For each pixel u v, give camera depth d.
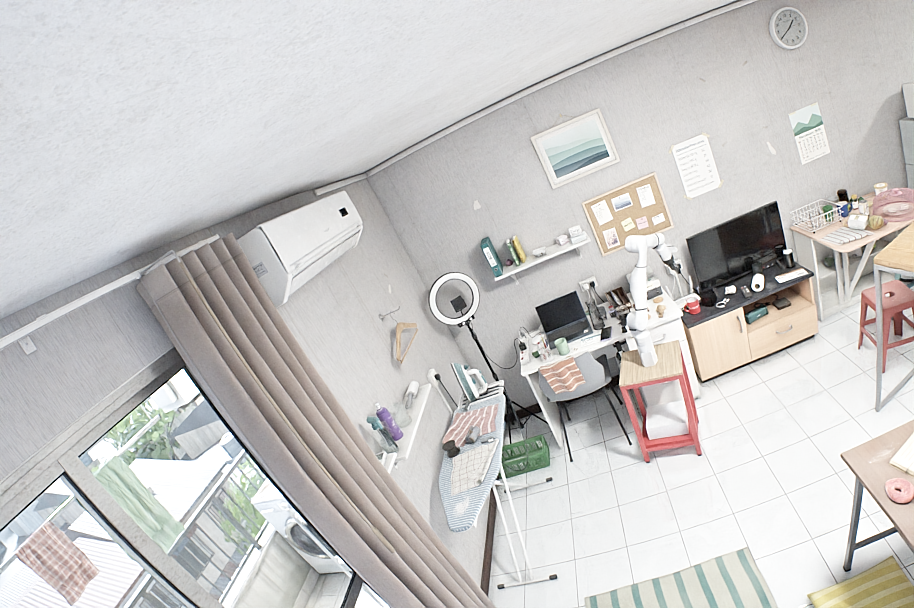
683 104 2.436
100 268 0.911
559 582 2.042
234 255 1.213
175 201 0.824
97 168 0.439
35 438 0.666
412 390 2.192
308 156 1.249
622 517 2.221
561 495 2.610
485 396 2.592
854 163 2.325
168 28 0.287
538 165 2.765
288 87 0.597
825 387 2.135
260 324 1.222
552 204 2.857
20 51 0.195
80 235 0.609
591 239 2.911
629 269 2.952
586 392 2.649
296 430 1.204
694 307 2.646
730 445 2.229
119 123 0.380
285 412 1.181
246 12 0.335
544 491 2.716
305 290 1.820
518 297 3.171
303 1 0.372
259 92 0.550
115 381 0.894
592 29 1.353
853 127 2.230
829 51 2.072
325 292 1.962
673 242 2.819
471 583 1.720
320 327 1.823
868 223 2.041
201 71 0.393
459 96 1.633
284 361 1.263
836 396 2.032
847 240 2.060
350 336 2.021
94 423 0.809
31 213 0.411
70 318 0.830
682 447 2.429
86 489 0.772
